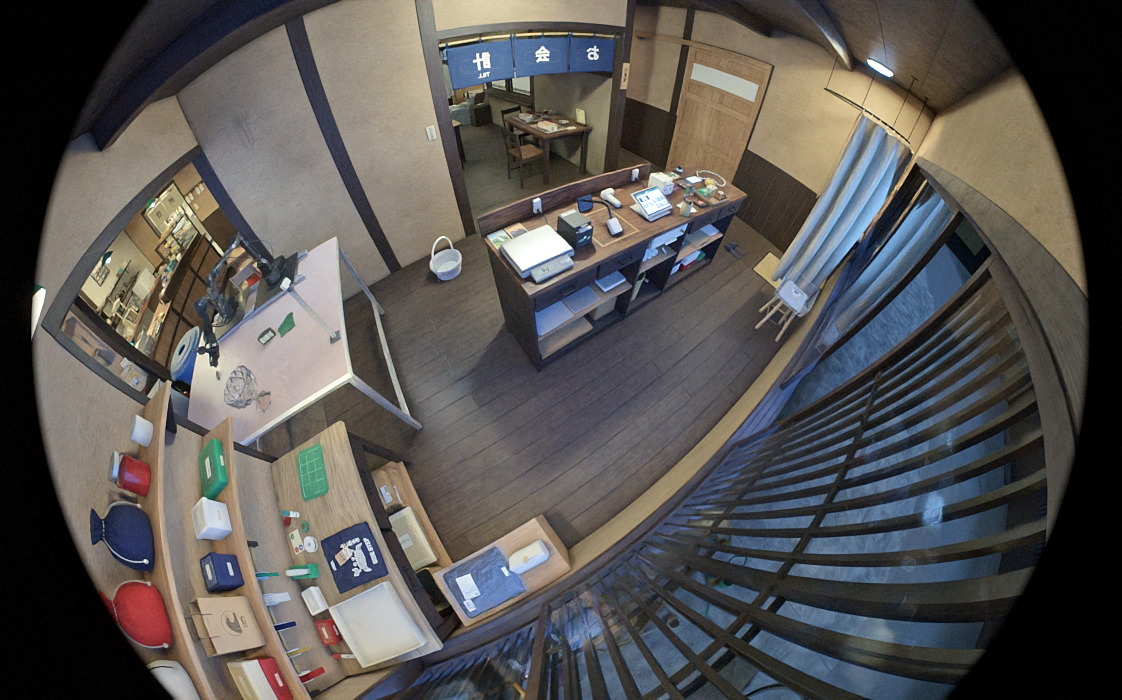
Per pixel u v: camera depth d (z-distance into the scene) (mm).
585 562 951
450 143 2069
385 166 1873
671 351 2182
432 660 607
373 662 492
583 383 2040
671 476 1460
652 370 2094
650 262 1983
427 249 2735
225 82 571
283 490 833
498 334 2259
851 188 1324
